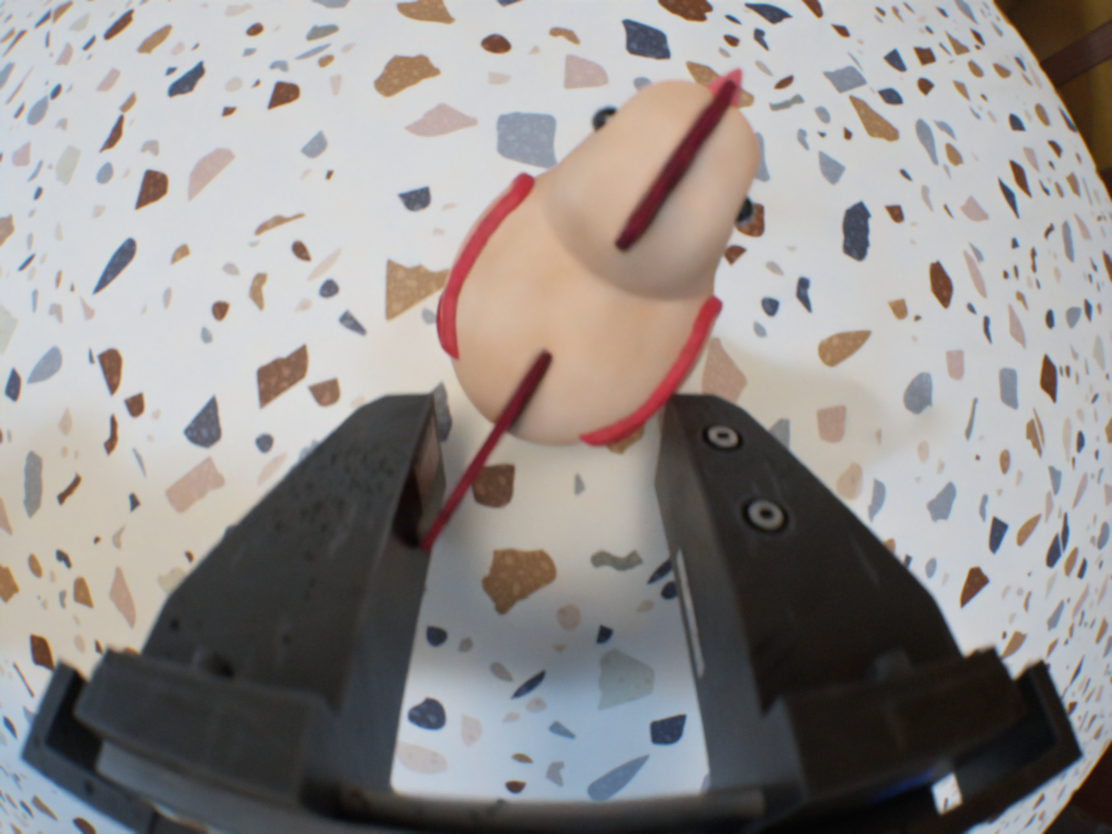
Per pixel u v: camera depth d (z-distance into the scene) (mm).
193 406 153
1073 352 198
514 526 164
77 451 146
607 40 171
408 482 89
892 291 181
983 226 190
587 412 105
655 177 74
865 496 177
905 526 180
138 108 150
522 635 163
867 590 66
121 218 150
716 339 172
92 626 144
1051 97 210
